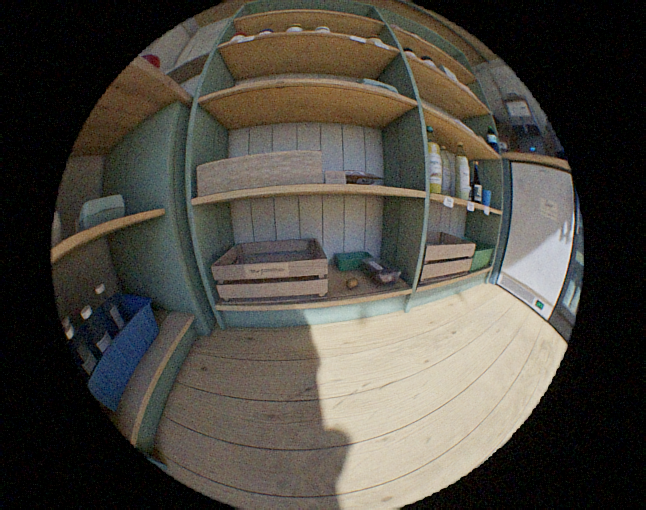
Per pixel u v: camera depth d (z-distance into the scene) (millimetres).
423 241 513
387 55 287
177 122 268
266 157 387
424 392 271
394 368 378
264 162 392
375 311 618
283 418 252
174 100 208
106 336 109
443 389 254
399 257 668
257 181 406
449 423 144
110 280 304
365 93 349
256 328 572
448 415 169
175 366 300
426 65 260
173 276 401
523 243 411
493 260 639
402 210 613
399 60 280
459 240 672
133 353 175
